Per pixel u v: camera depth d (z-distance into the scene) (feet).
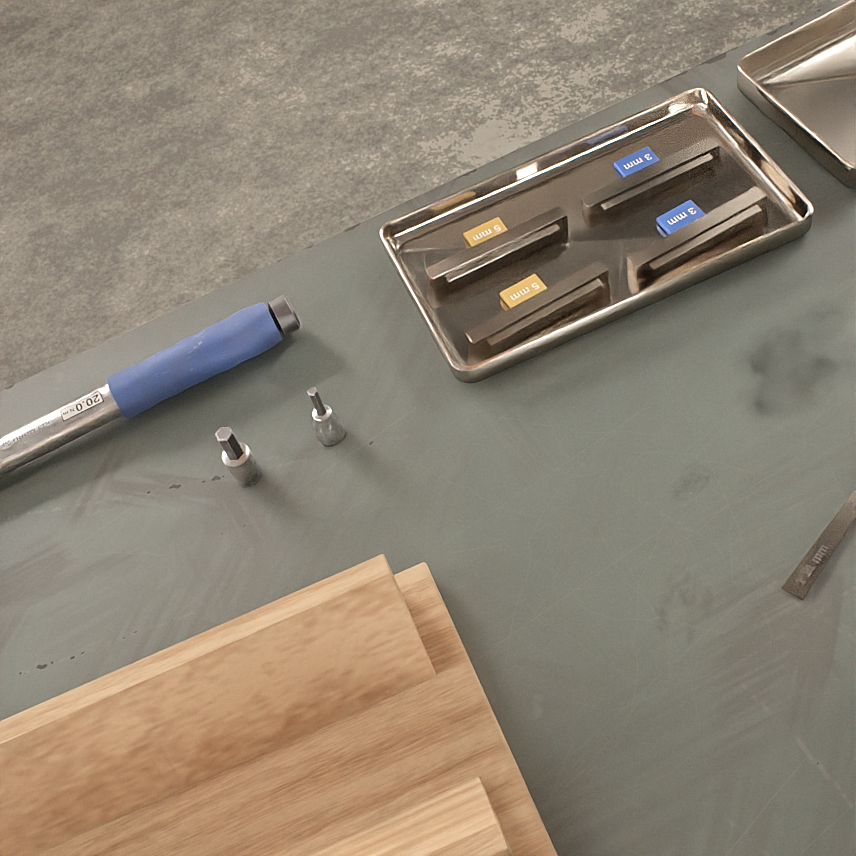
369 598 2.174
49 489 2.721
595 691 2.224
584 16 6.372
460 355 2.696
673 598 2.295
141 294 5.869
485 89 6.207
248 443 2.686
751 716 2.144
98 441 2.770
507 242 2.794
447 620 2.291
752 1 6.190
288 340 2.829
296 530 2.537
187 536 2.581
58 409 2.748
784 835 2.025
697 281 2.668
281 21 6.839
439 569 2.423
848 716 2.113
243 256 5.879
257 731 2.201
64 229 6.229
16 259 6.174
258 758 2.211
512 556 2.408
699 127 2.940
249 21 6.896
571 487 2.469
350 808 2.128
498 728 2.157
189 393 2.797
